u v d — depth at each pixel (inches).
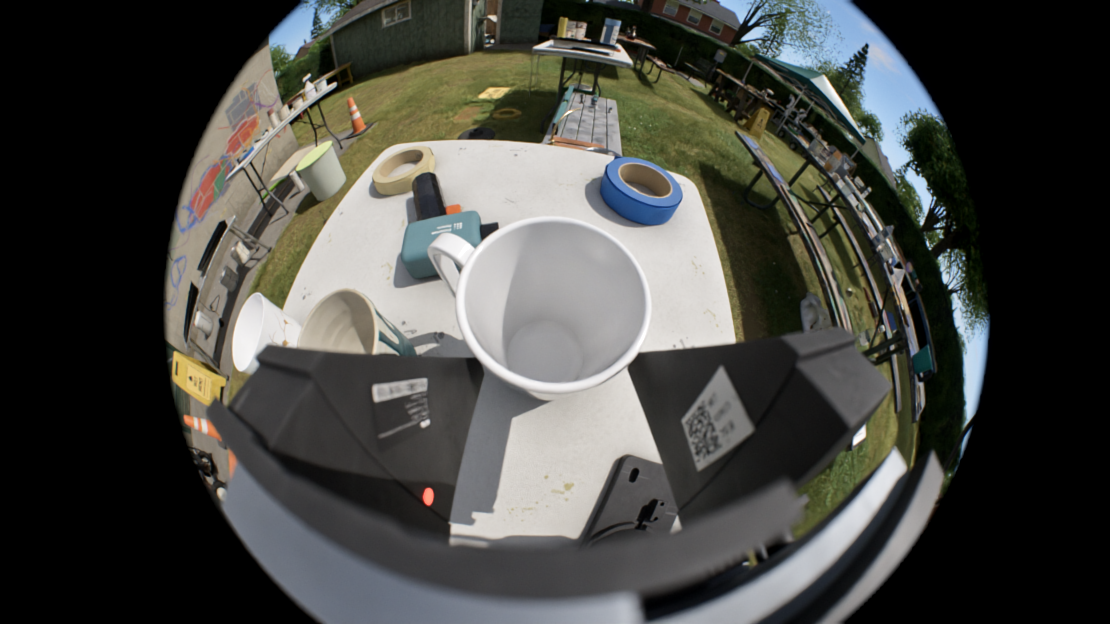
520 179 12.62
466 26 100.97
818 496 29.09
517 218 11.34
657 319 10.21
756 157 52.90
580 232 4.92
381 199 10.83
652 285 10.90
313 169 34.15
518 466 7.11
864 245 105.19
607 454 7.70
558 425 7.91
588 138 32.70
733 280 51.71
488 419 7.61
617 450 7.80
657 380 3.32
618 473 7.13
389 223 10.21
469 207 11.26
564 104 34.11
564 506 6.71
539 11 132.08
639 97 98.47
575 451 7.61
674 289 11.02
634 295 4.70
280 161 47.56
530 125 65.20
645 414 3.74
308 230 39.17
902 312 19.88
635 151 65.46
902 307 19.92
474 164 12.81
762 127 110.82
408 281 9.15
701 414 2.13
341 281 8.50
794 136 47.73
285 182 45.51
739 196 67.99
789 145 152.98
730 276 52.04
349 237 9.51
